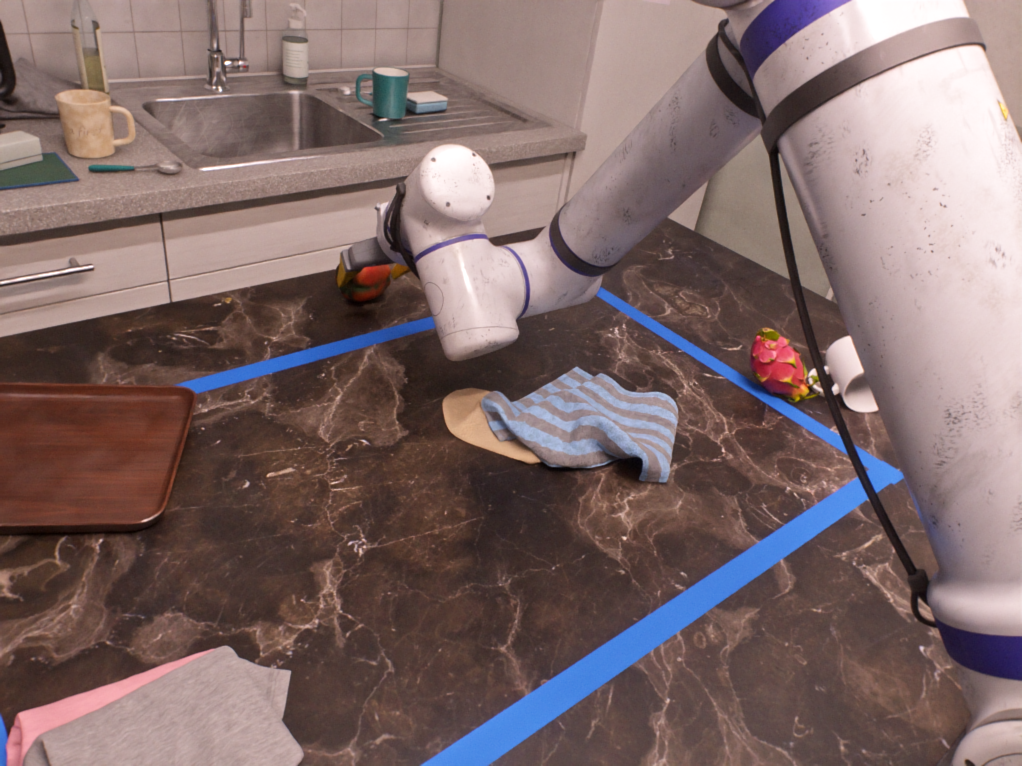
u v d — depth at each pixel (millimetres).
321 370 1115
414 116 1752
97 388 987
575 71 1801
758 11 498
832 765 704
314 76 1916
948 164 447
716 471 1039
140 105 1557
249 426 992
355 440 996
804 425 1157
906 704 770
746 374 1259
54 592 750
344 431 1008
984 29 1682
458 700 710
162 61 1709
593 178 903
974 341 445
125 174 1267
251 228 1416
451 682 724
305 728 669
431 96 1800
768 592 870
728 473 1039
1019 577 449
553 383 1156
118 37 1631
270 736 642
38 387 974
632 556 889
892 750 725
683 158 790
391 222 981
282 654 726
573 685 738
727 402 1183
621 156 849
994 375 442
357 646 744
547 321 1320
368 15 1964
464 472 972
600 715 716
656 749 695
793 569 905
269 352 1136
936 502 482
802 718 741
